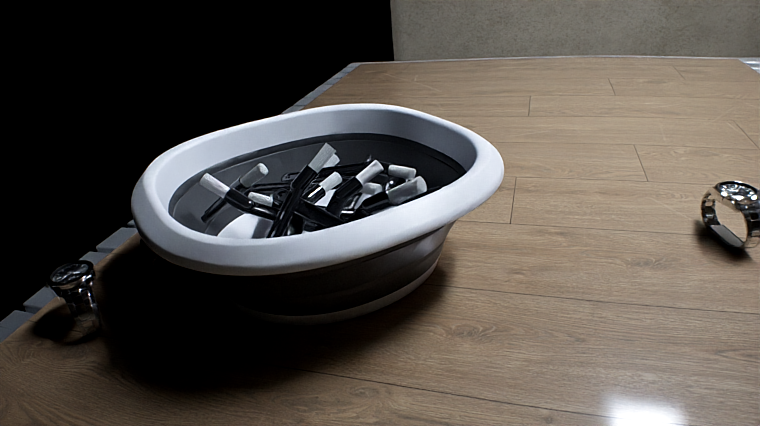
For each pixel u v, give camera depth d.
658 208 0.534
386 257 0.383
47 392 0.377
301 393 0.358
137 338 0.427
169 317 0.449
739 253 0.449
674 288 0.418
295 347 0.400
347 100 1.022
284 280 0.365
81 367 0.400
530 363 0.362
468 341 0.388
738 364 0.337
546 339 0.382
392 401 0.344
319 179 0.566
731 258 0.444
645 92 0.890
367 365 0.375
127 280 0.509
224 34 0.898
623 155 0.661
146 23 0.716
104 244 0.582
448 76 1.114
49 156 0.584
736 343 0.355
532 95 0.930
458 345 0.385
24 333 0.445
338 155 0.605
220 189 0.477
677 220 0.510
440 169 0.521
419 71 1.182
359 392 0.354
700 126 0.729
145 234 0.378
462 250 0.499
